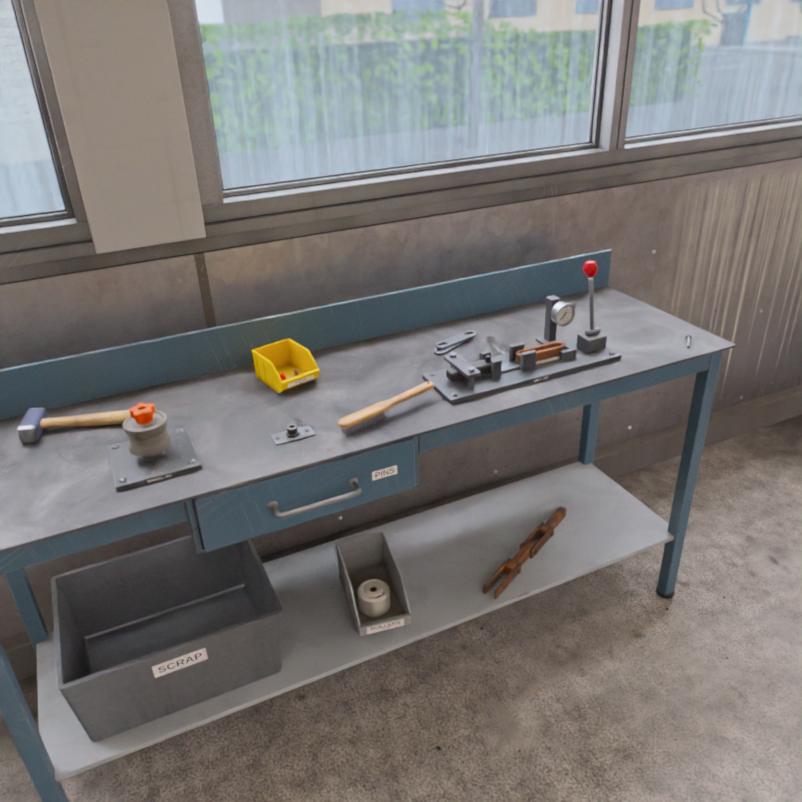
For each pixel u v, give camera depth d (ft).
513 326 6.771
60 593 5.989
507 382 5.694
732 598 7.639
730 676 6.774
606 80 7.297
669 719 6.396
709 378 6.410
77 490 4.681
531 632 7.323
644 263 8.387
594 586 7.862
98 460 4.987
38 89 5.318
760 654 6.986
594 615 7.495
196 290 6.266
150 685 5.389
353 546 6.854
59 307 5.845
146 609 6.486
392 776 6.014
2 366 5.852
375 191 6.592
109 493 4.640
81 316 5.949
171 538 7.239
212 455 4.993
